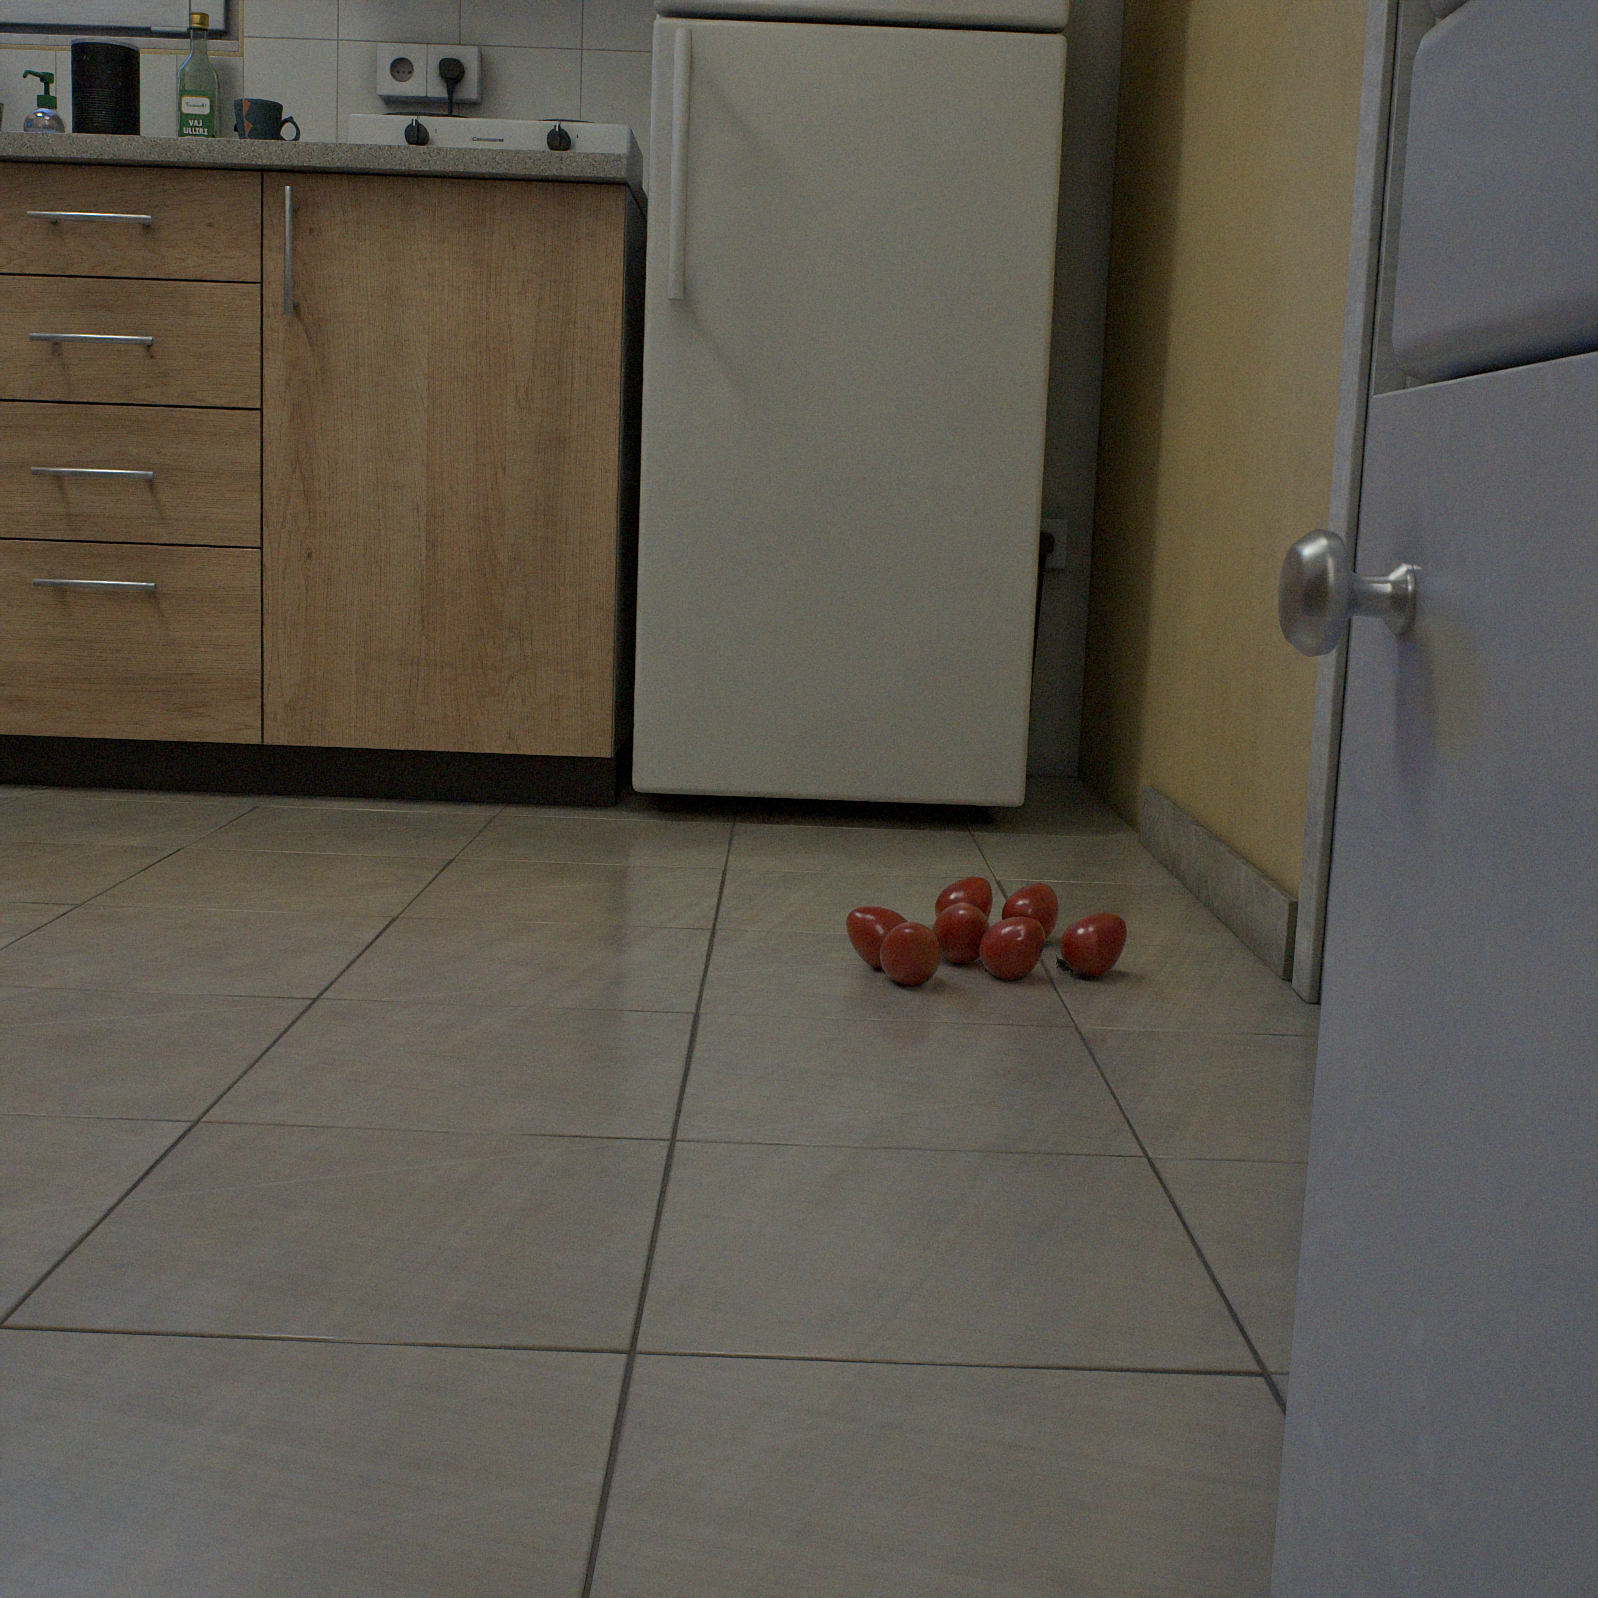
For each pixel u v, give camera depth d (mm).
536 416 2568
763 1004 1667
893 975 1741
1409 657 499
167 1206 1142
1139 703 2691
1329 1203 551
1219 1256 1130
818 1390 938
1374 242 1639
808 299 2499
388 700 2626
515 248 2534
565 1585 758
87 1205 1138
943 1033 1597
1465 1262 442
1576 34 408
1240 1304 1061
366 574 2599
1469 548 457
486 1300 1027
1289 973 1829
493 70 3046
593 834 2489
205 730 2631
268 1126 1294
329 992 1648
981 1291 1066
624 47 3042
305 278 2539
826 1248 1119
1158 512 2603
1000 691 2579
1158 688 2557
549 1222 1143
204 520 2587
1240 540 2119
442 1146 1269
